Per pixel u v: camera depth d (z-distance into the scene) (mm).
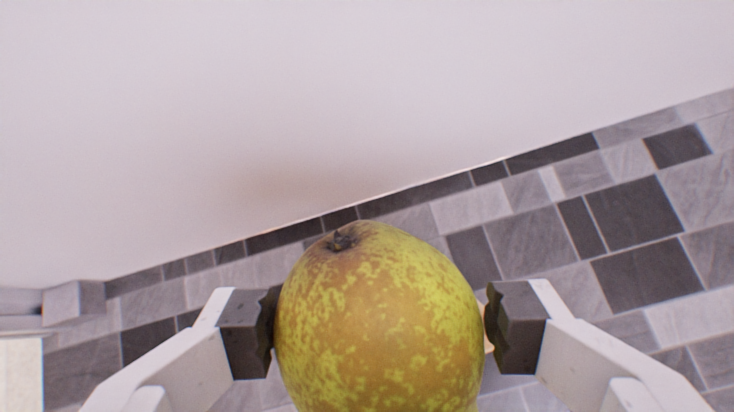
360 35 171
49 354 405
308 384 87
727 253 327
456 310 89
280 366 96
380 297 83
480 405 329
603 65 255
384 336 81
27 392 755
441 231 371
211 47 155
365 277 85
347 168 304
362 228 98
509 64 224
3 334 351
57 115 168
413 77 211
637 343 321
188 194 273
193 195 277
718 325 315
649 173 354
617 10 203
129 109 176
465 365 87
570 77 259
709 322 317
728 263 325
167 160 225
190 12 138
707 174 345
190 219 317
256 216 351
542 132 342
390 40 179
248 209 330
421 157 322
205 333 86
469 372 88
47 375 399
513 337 89
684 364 312
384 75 203
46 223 258
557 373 87
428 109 249
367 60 188
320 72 187
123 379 75
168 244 360
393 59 192
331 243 98
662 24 227
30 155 188
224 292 100
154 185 248
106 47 142
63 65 145
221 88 179
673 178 349
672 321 321
